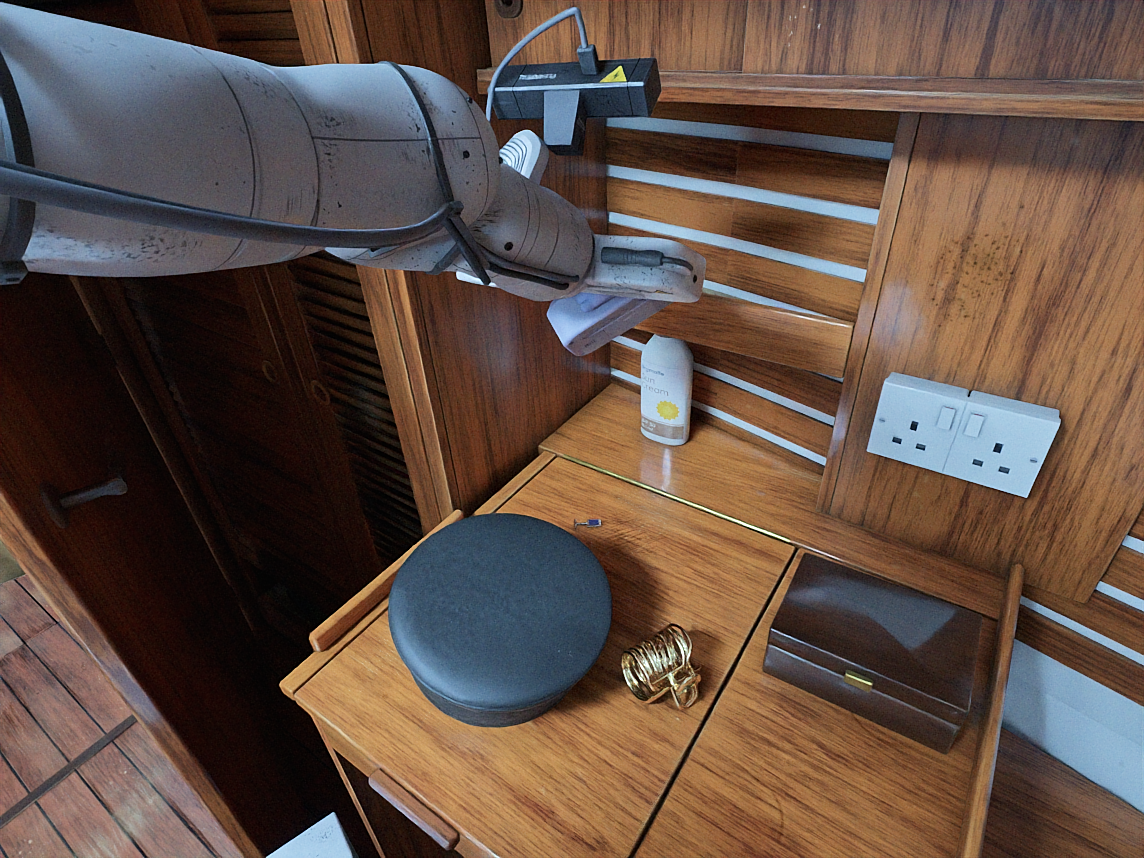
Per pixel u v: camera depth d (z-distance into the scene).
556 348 0.914
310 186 0.219
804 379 0.811
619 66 0.444
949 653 0.551
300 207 0.219
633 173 0.869
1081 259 0.523
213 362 1.043
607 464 0.896
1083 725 0.731
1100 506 0.607
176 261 0.194
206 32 0.633
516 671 0.536
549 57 0.614
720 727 0.574
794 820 0.508
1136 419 0.556
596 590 0.604
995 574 0.700
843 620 0.584
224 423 1.139
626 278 0.462
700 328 0.762
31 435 0.555
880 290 0.626
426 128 0.266
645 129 0.826
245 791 0.804
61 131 0.155
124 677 0.564
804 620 0.587
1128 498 0.590
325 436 0.925
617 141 0.857
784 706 0.588
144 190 0.171
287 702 1.463
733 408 0.921
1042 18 0.398
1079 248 0.520
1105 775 0.721
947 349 0.616
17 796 1.318
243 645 1.340
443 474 0.790
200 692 0.783
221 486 1.328
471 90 0.649
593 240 0.472
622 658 0.607
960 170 0.540
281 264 0.765
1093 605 0.666
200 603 1.039
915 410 0.634
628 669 0.614
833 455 0.745
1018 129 0.505
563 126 0.457
